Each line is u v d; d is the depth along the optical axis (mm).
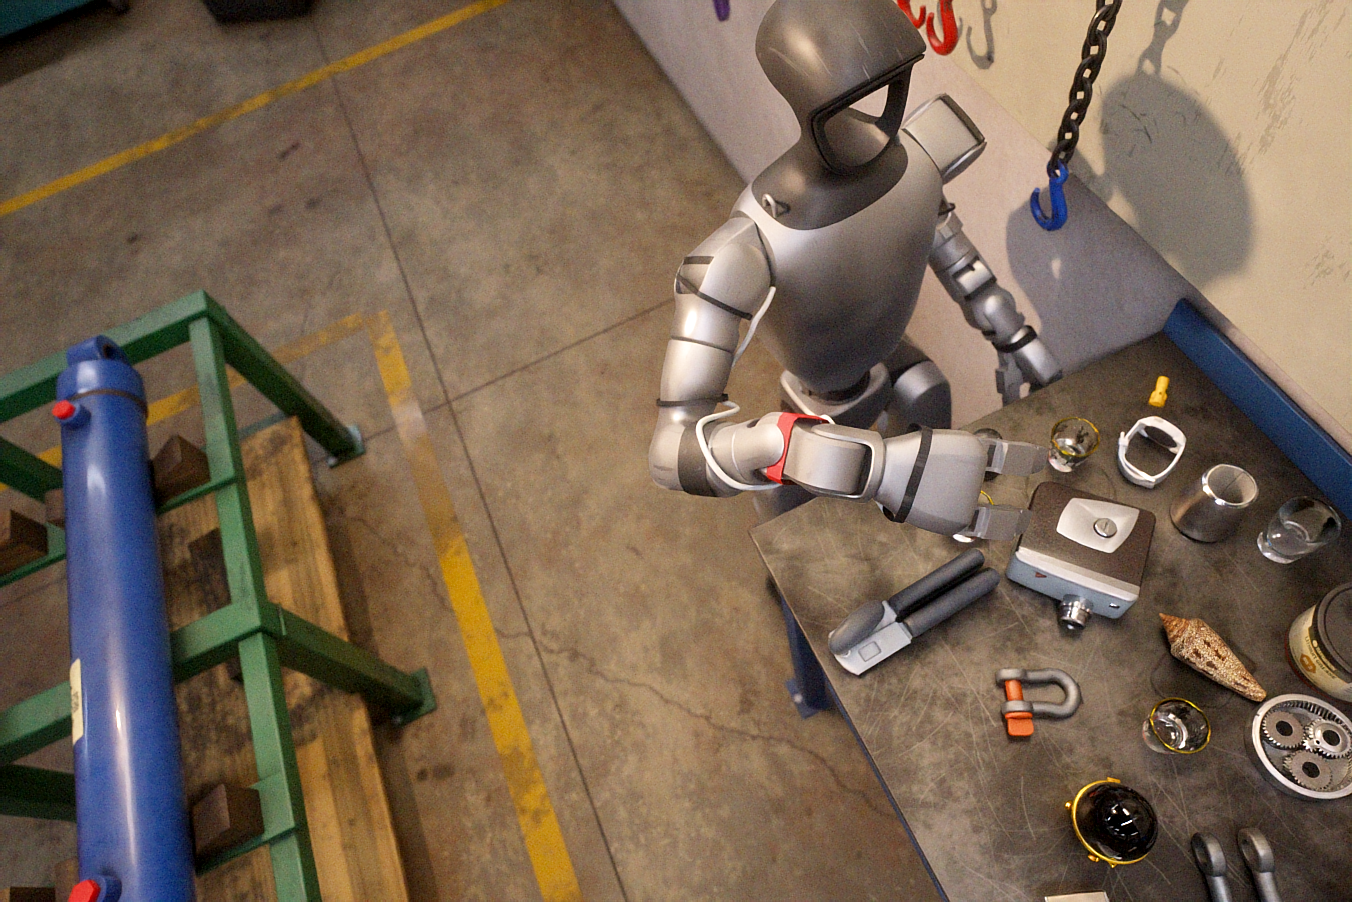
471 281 2377
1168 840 744
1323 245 701
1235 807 748
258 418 2260
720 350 811
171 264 2622
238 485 1444
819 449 662
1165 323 978
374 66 2958
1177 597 843
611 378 2133
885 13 647
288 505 1842
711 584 1822
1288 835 731
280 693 1262
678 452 772
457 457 2093
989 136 1163
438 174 2623
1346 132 639
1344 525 850
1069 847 754
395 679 1692
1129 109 836
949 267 1072
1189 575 851
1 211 2900
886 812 1551
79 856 1015
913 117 854
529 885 1590
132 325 1648
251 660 1269
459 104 2776
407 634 1882
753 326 822
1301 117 668
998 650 846
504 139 2653
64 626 2041
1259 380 881
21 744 1269
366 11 3137
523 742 1722
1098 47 758
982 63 1027
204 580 1701
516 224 2459
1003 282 1303
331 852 1468
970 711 823
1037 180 1106
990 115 1139
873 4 648
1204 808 751
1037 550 832
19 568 1401
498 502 2010
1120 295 1051
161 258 2644
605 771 1668
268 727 1213
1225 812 747
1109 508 843
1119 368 977
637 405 2080
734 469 738
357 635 1901
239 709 1627
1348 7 597
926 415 1203
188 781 1574
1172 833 746
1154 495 897
